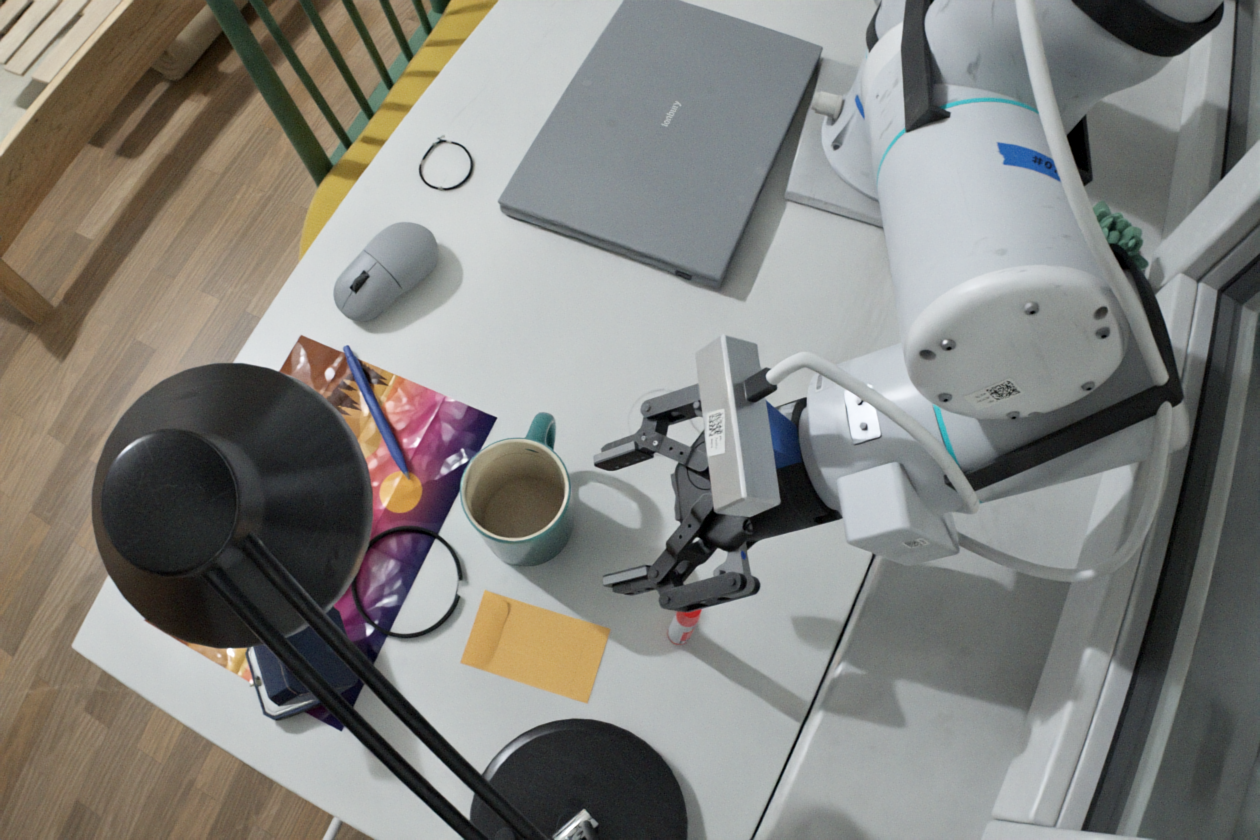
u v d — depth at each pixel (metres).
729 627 0.716
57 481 1.490
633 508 0.743
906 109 0.387
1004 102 0.367
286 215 1.670
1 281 1.428
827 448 0.462
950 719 0.590
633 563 0.729
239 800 1.340
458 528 0.733
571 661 0.702
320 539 0.362
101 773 1.337
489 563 0.725
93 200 1.679
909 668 0.600
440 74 0.878
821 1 0.929
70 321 1.591
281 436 0.349
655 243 0.793
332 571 0.377
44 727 1.354
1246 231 0.526
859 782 0.576
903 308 0.367
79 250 1.641
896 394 0.442
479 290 0.800
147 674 0.685
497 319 0.791
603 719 0.691
